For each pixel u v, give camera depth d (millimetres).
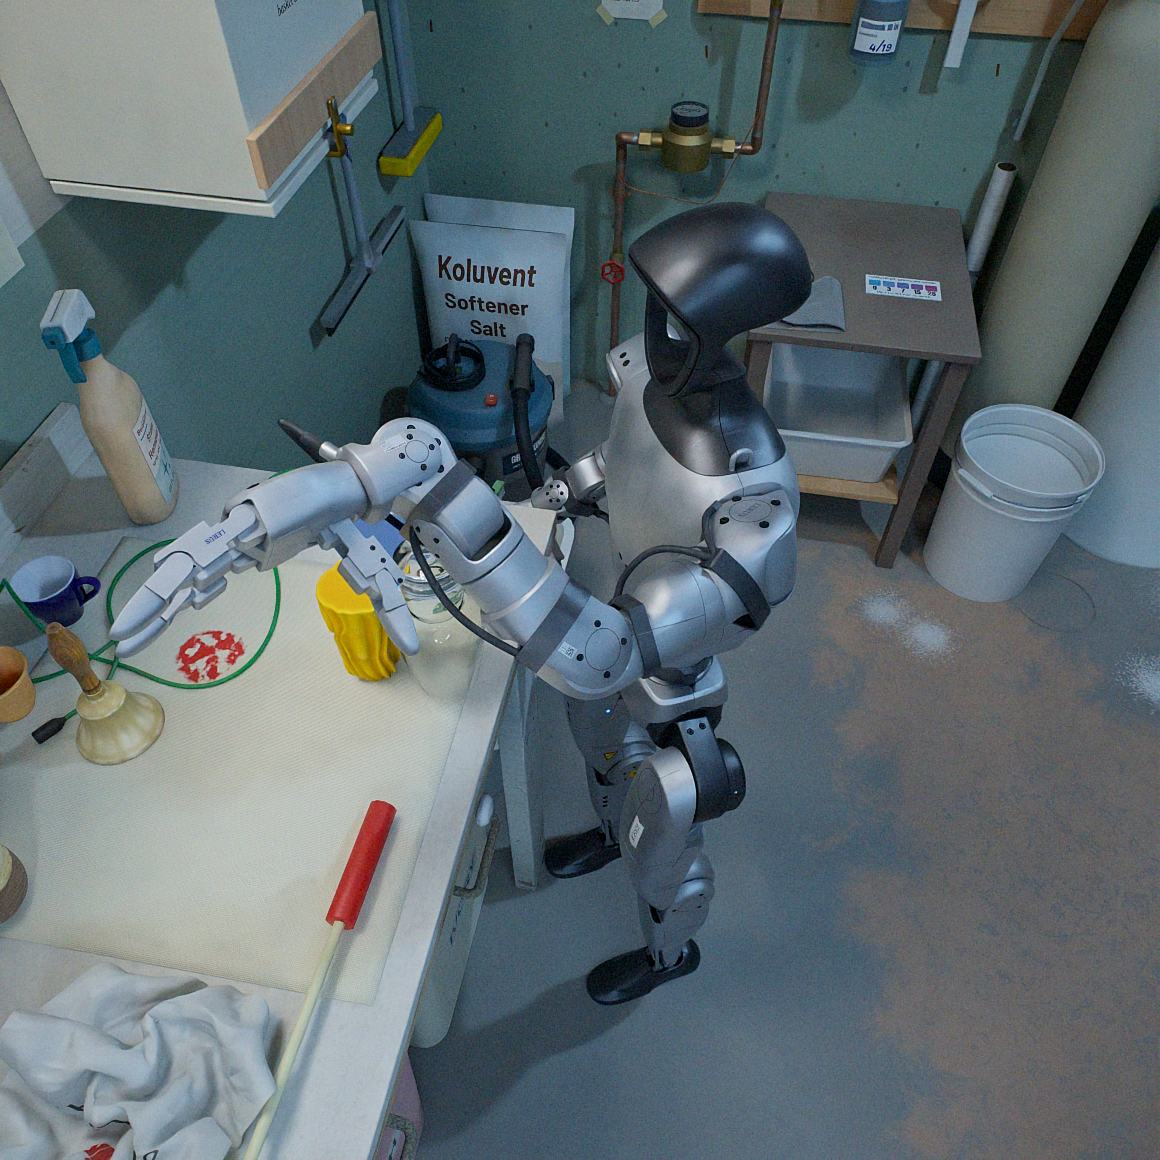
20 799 861
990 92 1951
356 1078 710
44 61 958
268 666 961
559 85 2104
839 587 2191
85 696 864
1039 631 2108
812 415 2259
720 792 1080
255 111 980
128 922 787
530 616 635
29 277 1067
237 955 769
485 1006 1577
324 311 1851
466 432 2030
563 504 1211
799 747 1908
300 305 1745
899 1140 1450
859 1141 1449
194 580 529
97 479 1144
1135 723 1950
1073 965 1625
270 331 1645
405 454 601
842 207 2123
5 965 764
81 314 931
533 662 641
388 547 1063
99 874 814
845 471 2088
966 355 1756
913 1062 1523
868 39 1782
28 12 923
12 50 956
